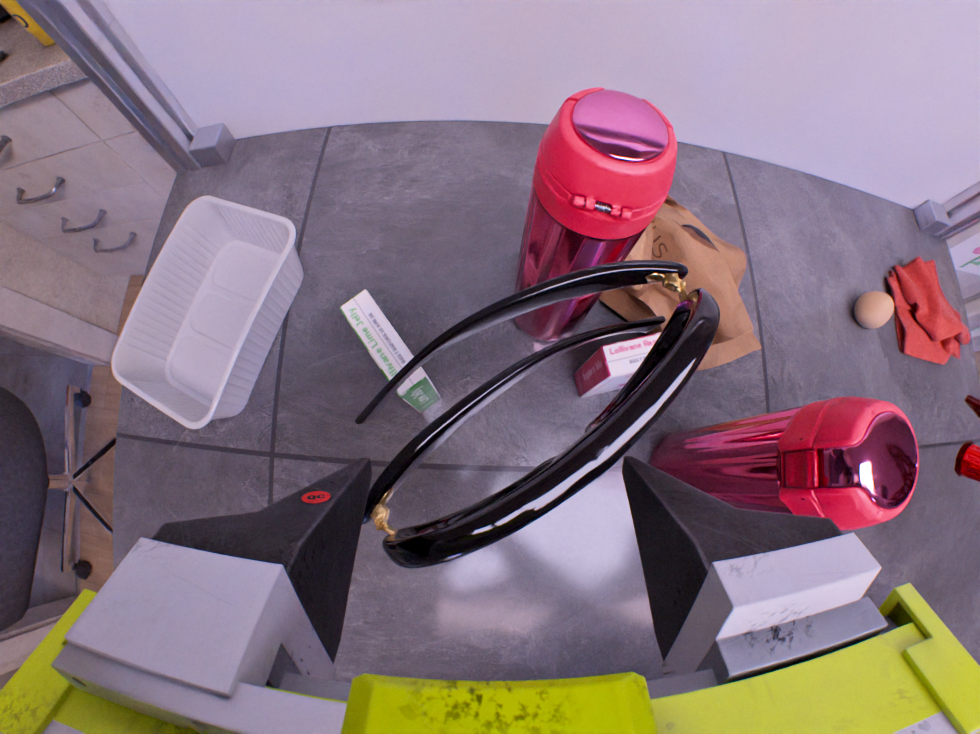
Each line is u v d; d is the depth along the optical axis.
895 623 0.062
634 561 0.340
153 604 0.054
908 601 0.059
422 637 0.320
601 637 0.325
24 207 0.619
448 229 0.394
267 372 0.360
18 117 0.394
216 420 0.349
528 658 0.319
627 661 0.320
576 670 0.317
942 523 0.351
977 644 0.315
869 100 0.297
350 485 0.111
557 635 0.324
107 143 0.512
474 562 0.336
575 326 0.346
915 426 0.375
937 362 0.384
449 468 0.351
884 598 0.332
